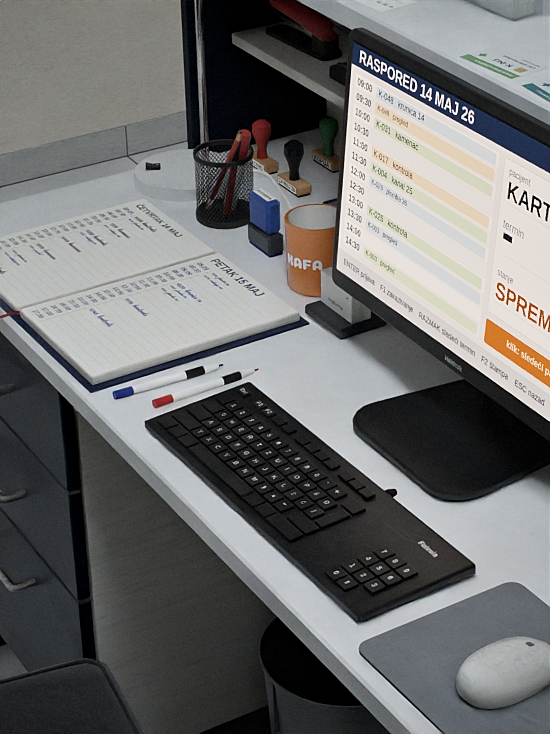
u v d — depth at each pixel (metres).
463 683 1.655
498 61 2.025
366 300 2.123
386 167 2.032
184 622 2.510
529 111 1.940
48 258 2.434
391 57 1.984
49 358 2.231
